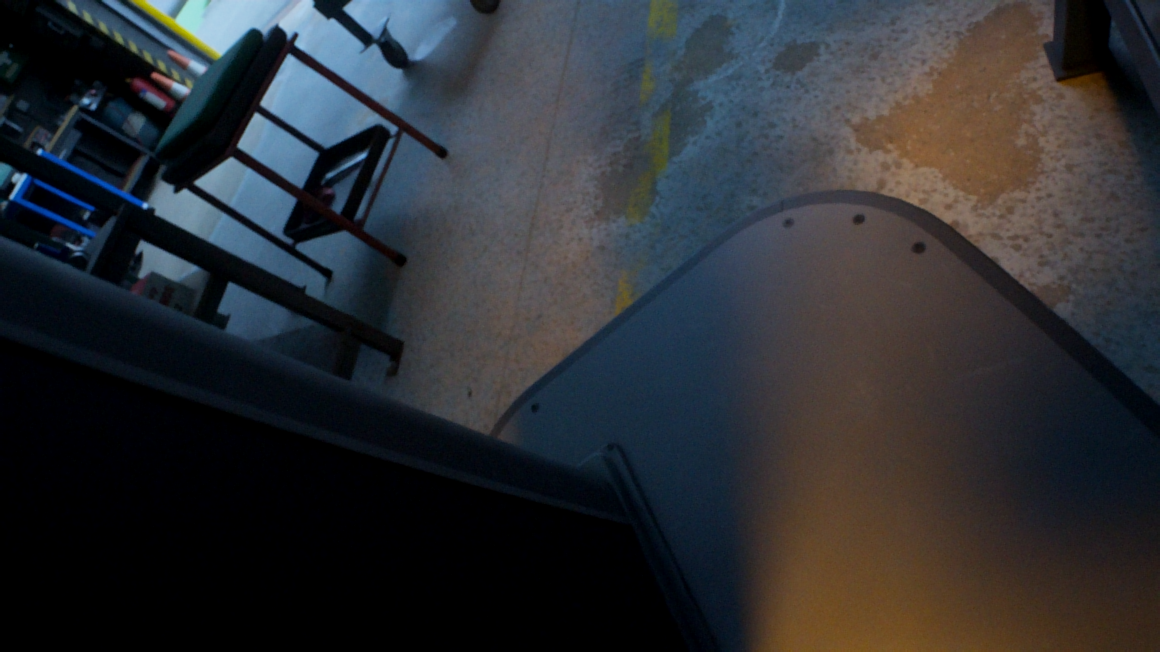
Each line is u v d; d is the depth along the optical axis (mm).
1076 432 254
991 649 241
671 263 775
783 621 303
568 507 310
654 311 443
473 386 914
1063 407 262
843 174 670
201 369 173
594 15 1161
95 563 112
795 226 398
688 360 408
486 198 1111
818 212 391
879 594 280
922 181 606
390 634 166
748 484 347
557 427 454
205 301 1256
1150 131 477
